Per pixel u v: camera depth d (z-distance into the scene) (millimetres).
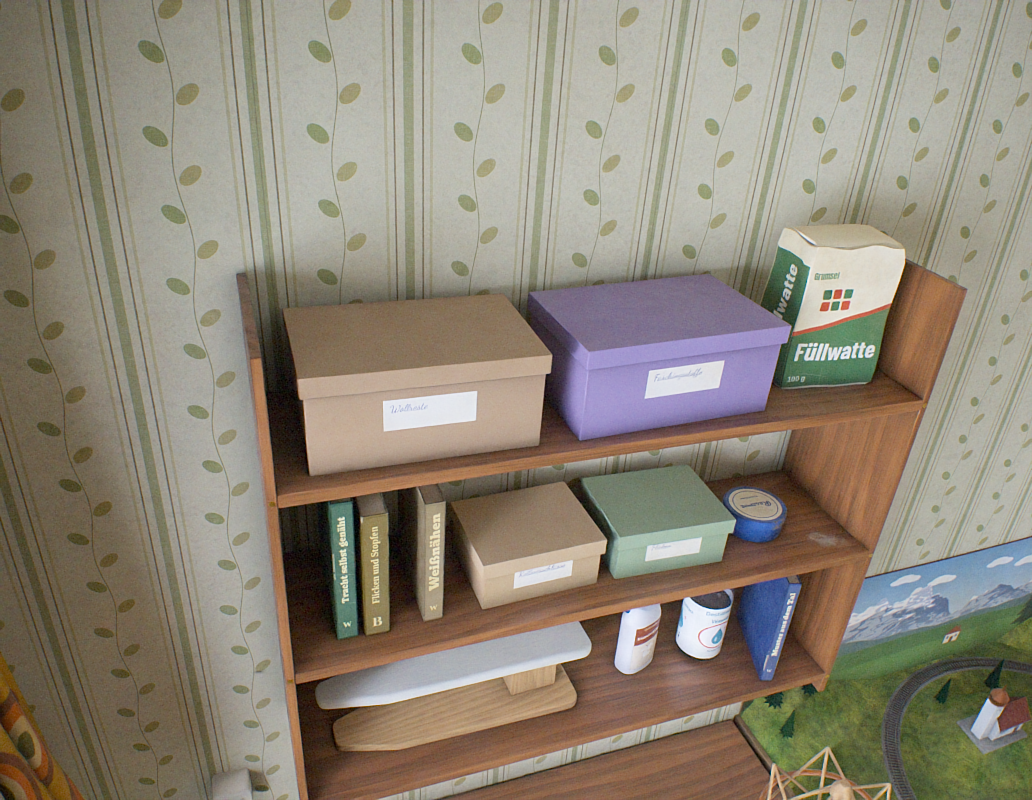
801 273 1099
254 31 876
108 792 1352
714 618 1395
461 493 1284
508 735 1296
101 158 887
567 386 1032
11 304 929
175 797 1408
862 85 1157
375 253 1042
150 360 1016
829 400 1149
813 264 1074
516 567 1120
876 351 1167
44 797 959
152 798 1392
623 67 1030
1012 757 1758
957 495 1729
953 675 2001
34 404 994
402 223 1034
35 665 1180
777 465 1495
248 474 1141
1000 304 1480
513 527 1171
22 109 837
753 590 1470
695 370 1031
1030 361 1591
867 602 1807
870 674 1969
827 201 1237
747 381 1075
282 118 928
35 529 1076
